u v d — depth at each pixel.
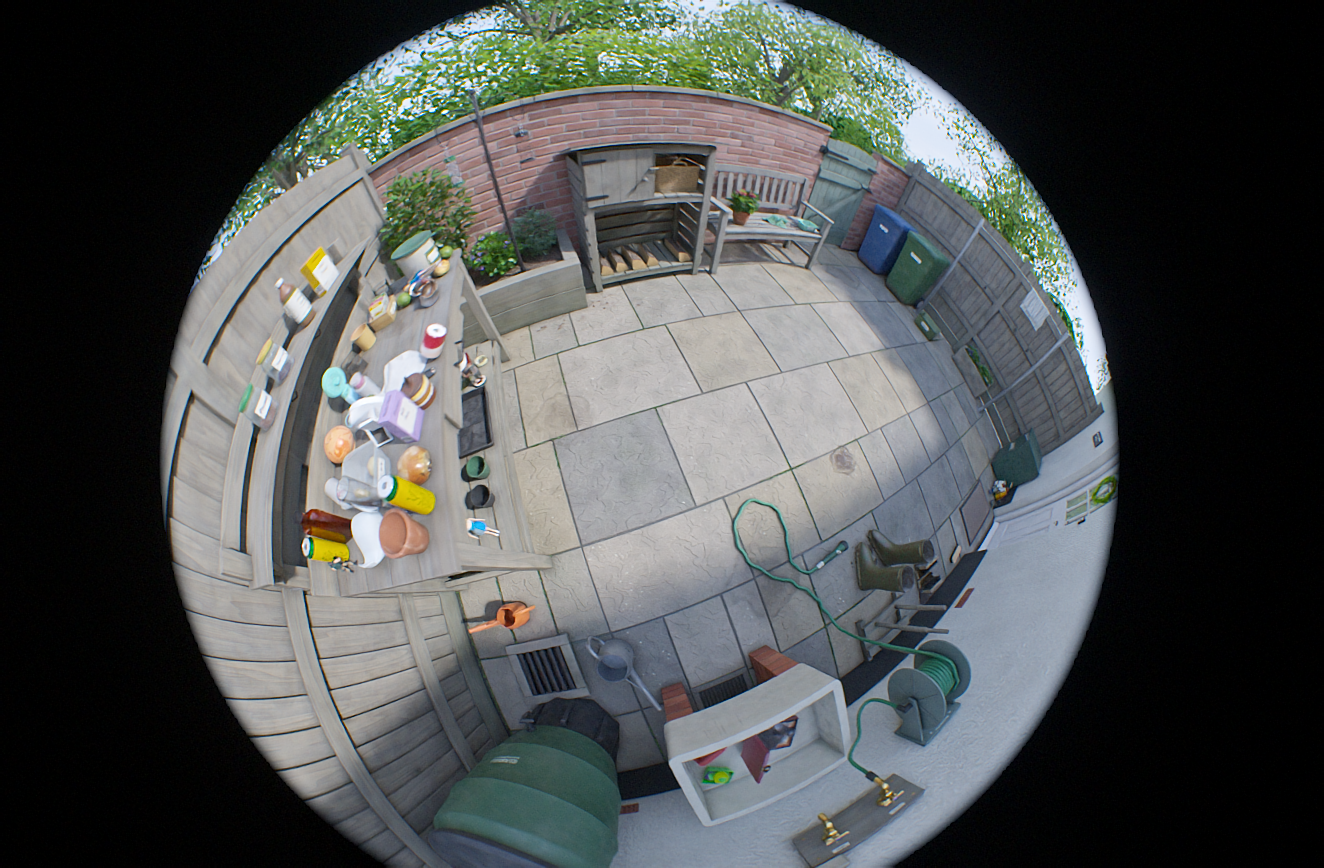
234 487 0.199
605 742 0.858
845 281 2.223
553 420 1.627
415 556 0.547
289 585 0.313
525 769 0.470
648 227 1.956
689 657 1.200
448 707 0.754
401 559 0.542
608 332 1.854
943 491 1.450
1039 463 0.869
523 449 1.573
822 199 1.828
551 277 1.599
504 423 1.380
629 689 1.142
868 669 1.004
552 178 1.354
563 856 0.182
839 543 1.352
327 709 0.240
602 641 1.193
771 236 1.814
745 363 1.769
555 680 1.120
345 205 0.556
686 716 0.799
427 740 0.539
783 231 1.779
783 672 0.860
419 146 0.672
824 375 1.757
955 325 1.850
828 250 2.454
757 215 1.869
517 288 1.573
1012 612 0.408
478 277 1.655
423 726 0.576
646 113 1.004
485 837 0.168
